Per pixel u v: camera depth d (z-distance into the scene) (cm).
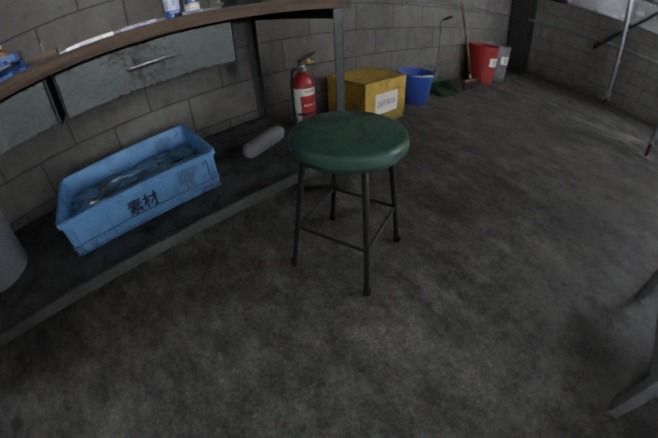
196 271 103.4
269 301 93.1
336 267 102.9
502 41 336.0
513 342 75.8
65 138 106.6
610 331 71.3
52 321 83.6
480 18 275.2
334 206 115.9
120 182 106.9
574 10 263.0
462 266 99.8
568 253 99.8
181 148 124.8
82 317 86.2
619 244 100.2
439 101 233.7
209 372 74.6
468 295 90.4
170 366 75.3
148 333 83.4
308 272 101.7
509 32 330.7
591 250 99.6
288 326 86.1
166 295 95.1
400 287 95.0
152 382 71.0
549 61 332.2
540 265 96.8
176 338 82.5
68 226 75.5
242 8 67.2
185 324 86.5
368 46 200.6
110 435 57.2
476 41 292.2
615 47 244.3
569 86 326.3
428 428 61.1
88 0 83.2
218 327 85.9
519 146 170.7
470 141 174.5
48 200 112.0
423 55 245.1
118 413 62.5
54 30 79.9
